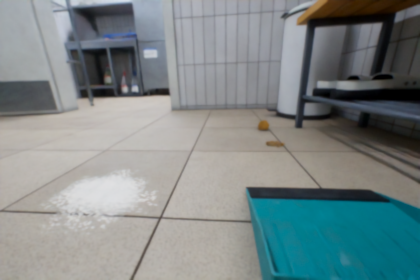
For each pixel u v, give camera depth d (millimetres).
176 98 1409
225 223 282
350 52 933
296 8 853
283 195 334
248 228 271
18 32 1294
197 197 348
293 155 523
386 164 451
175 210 315
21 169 492
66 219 302
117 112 1437
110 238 261
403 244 233
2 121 1208
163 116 1198
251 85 1338
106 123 1042
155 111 1415
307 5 816
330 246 233
